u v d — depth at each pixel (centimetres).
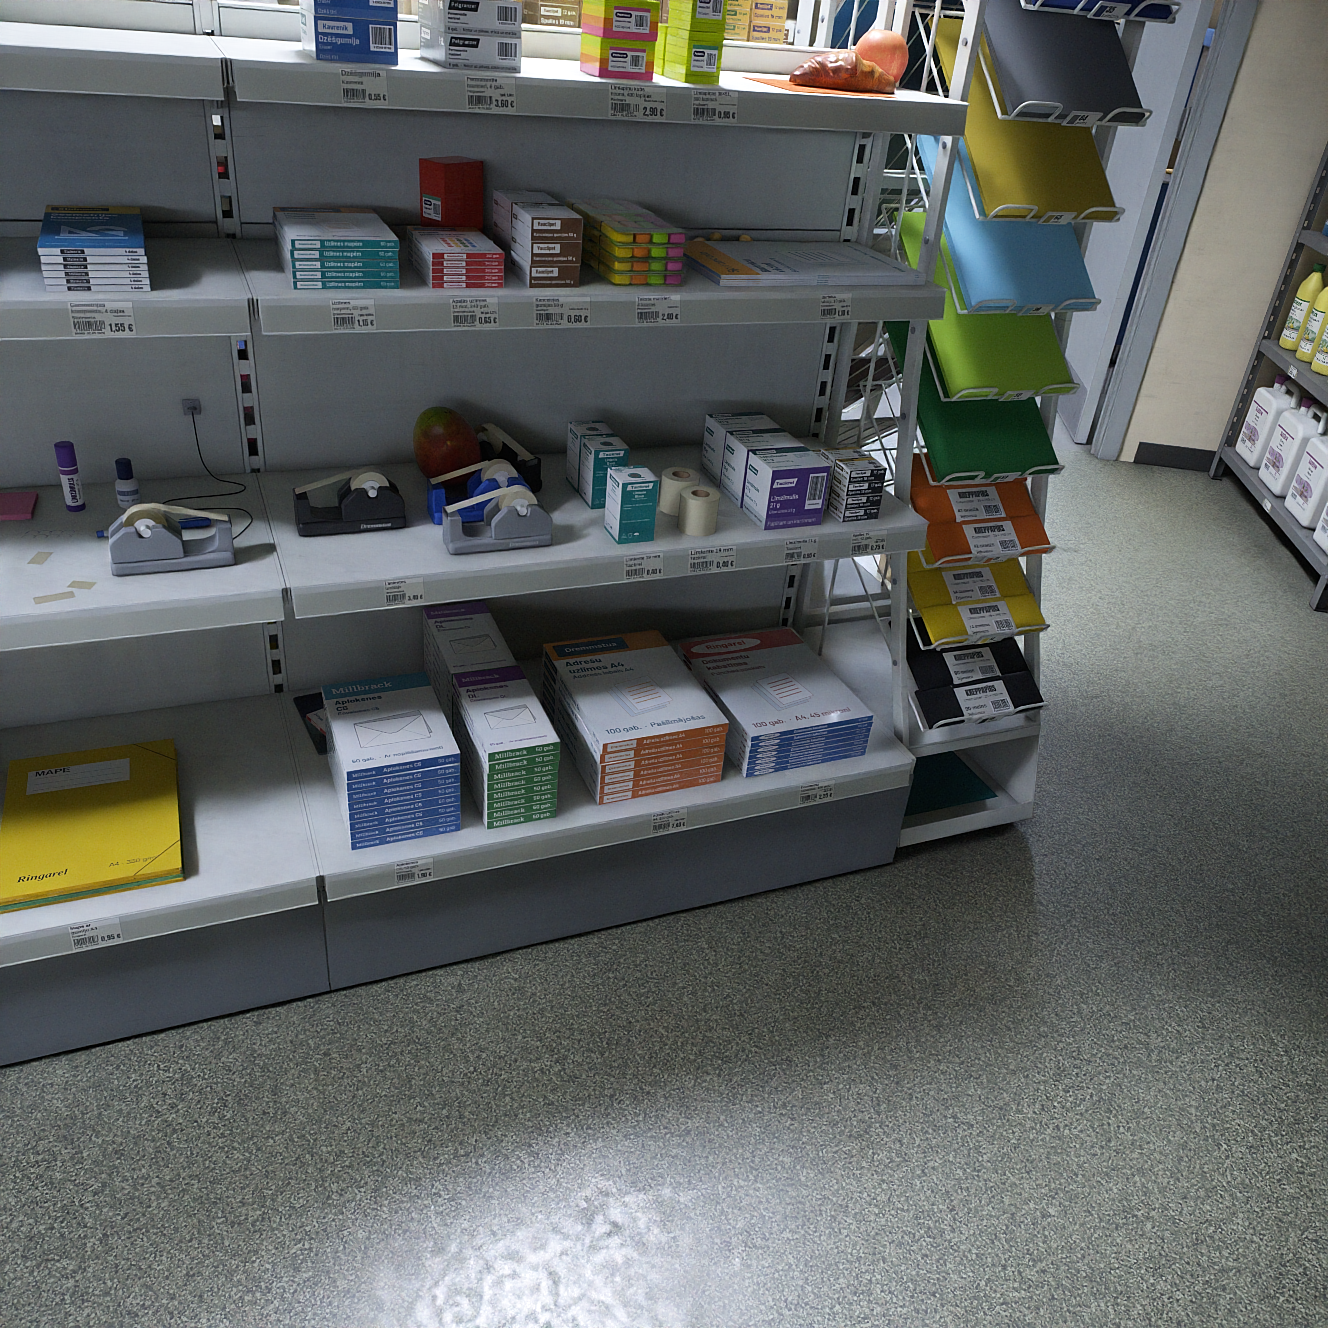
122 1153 150.2
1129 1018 186.2
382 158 162.3
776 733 188.1
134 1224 142.3
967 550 198.0
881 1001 184.5
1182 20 367.9
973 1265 147.6
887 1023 180.7
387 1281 139.1
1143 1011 187.8
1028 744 222.3
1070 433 434.1
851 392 248.8
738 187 184.6
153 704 191.9
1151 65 394.7
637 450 200.9
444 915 176.1
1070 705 267.8
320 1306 135.8
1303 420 357.2
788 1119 163.9
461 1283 139.7
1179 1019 187.0
